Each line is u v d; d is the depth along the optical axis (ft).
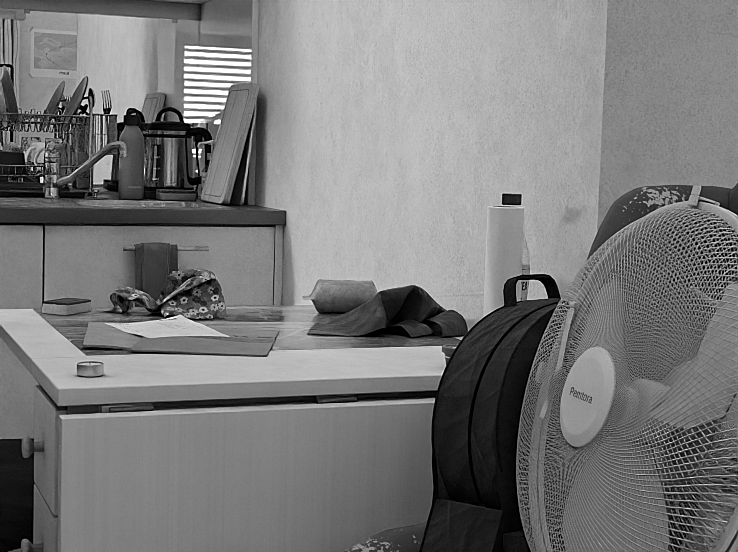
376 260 9.866
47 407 6.338
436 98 8.878
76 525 6.010
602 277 4.712
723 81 7.228
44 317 8.353
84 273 11.265
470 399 5.425
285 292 11.834
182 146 13.266
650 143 7.101
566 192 7.324
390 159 9.610
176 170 13.236
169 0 13.914
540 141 7.587
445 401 5.535
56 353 6.999
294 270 11.602
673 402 4.102
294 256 11.600
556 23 7.413
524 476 4.884
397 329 8.283
